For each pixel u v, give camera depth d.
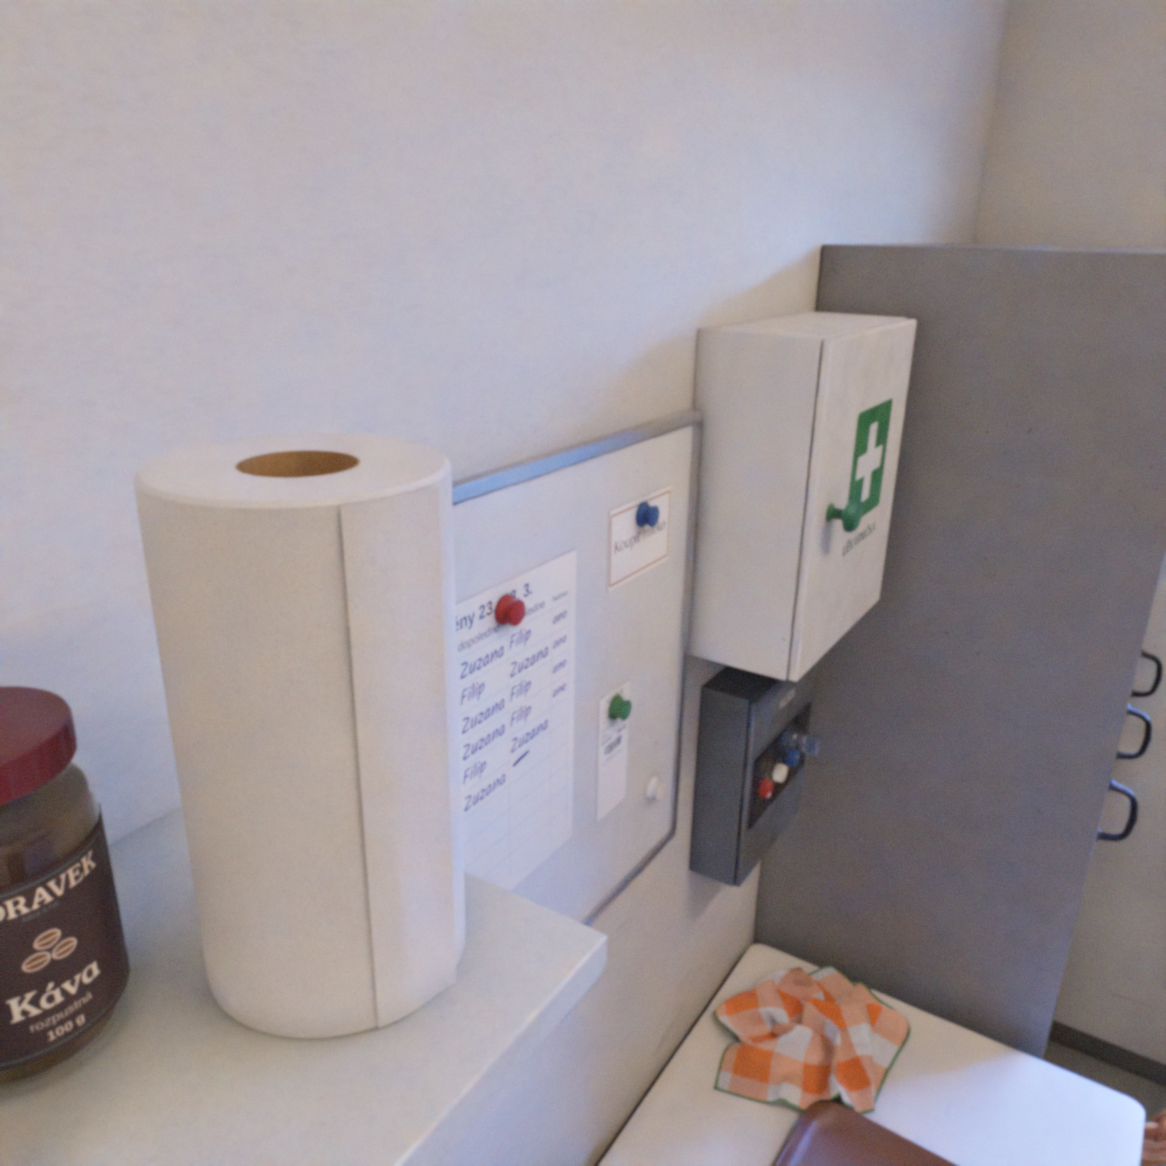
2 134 0.400
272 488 0.329
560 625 0.842
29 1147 0.345
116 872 0.490
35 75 0.407
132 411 0.475
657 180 0.848
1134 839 2.070
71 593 0.467
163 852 0.506
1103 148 1.749
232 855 0.364
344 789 0.355
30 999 0.352
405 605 0.346
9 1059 0.355
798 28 1.028
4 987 0.345
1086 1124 1.239
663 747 1.092
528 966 0.434
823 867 1.477
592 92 0.741
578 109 0.730
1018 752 1.262
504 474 0.722
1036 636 1.207
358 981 0.386
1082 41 1.720
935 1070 1.314
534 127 0.691
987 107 1.782
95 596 0.478
